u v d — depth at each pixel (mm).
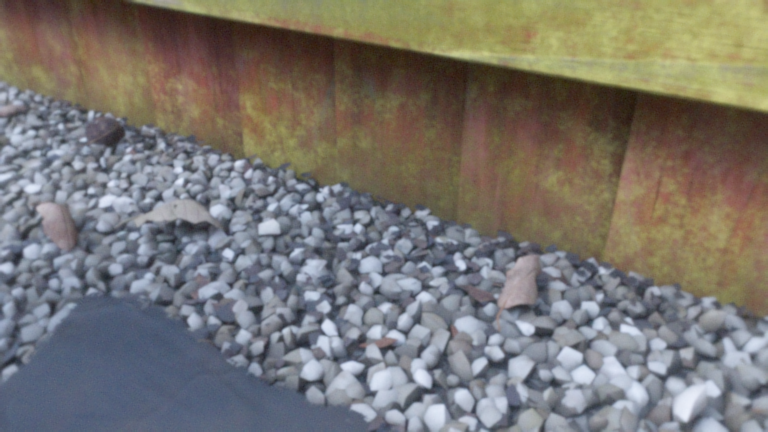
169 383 270
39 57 629
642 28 278
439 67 400
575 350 323
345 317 337
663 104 332
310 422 253
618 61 288
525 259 355
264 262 386
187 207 401
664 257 368
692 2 264
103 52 572
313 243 400
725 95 270
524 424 277
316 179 499
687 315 340
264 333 332
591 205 385
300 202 453
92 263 381
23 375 285
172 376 271
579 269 376
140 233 414
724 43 263
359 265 380
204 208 407
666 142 339
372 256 386
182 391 268
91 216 428
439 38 331
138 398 270
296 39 450
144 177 478
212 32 494
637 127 342
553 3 293
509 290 337
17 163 500
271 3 380
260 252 395
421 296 352
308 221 421
